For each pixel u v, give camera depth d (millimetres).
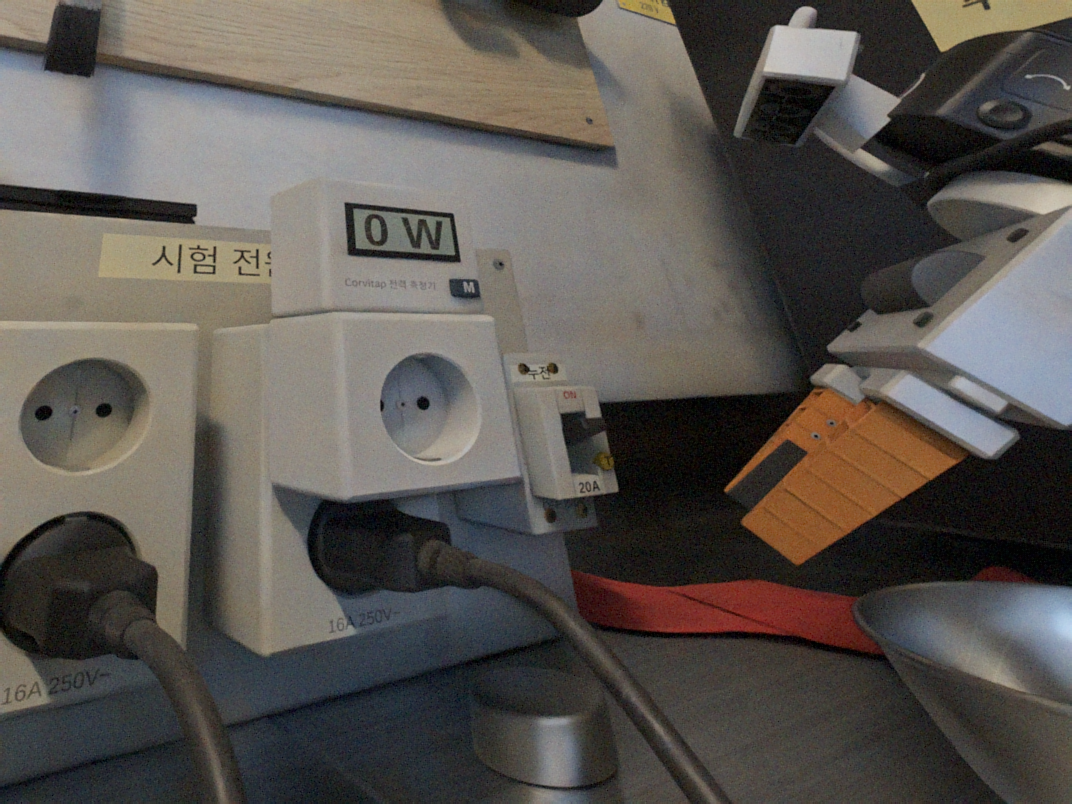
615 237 668
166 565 212
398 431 238
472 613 291
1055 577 377
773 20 595
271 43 554
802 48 243
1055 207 208
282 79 542
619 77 808
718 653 288
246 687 242
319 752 221
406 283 254
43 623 171
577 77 735
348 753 219
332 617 227
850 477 193
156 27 509
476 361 247
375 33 618
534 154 670
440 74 633
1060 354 175
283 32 566
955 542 437
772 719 235
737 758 213
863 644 288
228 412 267
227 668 242
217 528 253
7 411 212
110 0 501
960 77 237
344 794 198
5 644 187
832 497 194
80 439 231
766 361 688
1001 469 417
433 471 220
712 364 648
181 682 135
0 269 268
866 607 218
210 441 273
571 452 297
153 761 216
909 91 254
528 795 196
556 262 614
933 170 249
